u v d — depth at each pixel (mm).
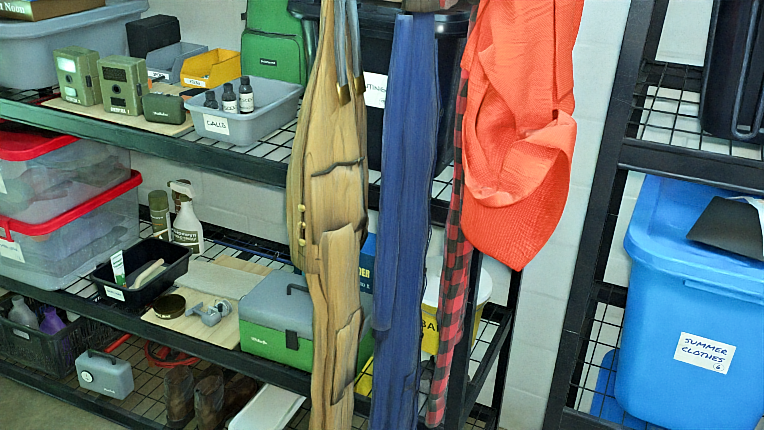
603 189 1303
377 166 1575
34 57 1928
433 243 2301
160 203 2385
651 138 1860
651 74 1751
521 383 2396
